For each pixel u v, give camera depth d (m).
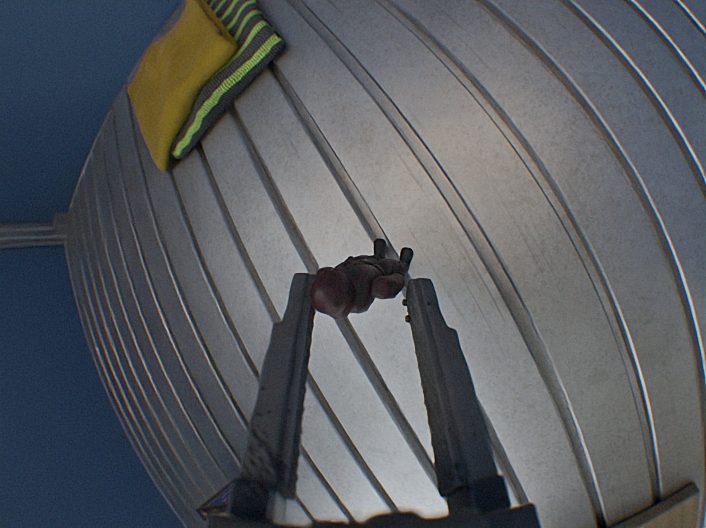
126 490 0.364
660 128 0.114
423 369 0.110
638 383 0.139
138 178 0.316
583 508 0.145
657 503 0.122
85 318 0.457
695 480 0.099
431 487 0.196
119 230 0.346
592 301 0.146
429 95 0.174
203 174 0.260
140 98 0.283
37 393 0.316
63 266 0.477
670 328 0.122
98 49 0.253
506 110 0.156
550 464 0.159
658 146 0.117
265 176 0.239
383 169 0.191
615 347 0.140
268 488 0.061
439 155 0.176
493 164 0.164
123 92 0.341
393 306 0.197
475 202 0.171
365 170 0.196
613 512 0.133
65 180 0.403
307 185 0.215
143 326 0.335
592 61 0.127
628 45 0.112
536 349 0.172
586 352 0.149
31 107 0.235
